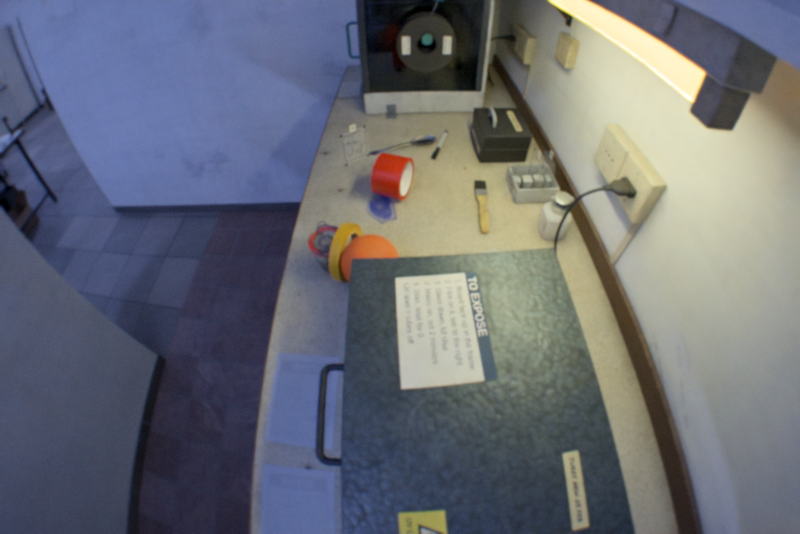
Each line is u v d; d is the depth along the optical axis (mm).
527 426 296
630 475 337
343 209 740
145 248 1621
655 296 457
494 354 361
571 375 338
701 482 260
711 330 327
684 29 174
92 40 1011
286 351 491
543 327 387
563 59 711
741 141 291
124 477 626
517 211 752
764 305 248
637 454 361
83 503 370
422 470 262
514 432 292
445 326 388
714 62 154
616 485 234
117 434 701
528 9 951
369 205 751
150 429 894
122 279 1431
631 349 487
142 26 1056
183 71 1256
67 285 678
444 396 324
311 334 519
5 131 2627
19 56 2727
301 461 361
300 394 439
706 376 318
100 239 1617
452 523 220
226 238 1746
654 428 383
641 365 452
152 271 1510
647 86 465
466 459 271
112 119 1332
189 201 1817
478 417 306
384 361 352
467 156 898
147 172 1618
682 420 341
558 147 836
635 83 496
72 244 1540
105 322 836
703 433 292
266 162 1681
